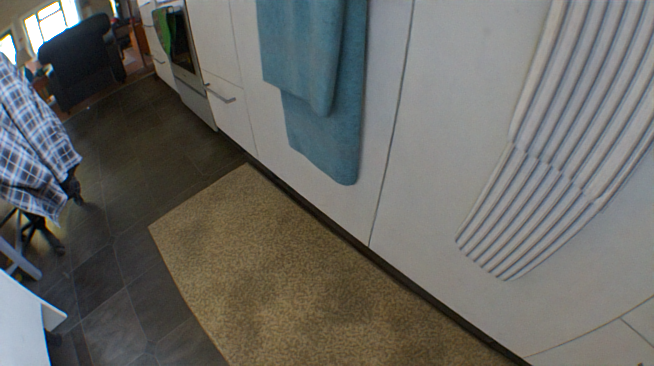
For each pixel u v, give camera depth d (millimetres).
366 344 612
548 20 130
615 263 193
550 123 168
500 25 195
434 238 448
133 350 528
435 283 518
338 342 616
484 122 272
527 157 223
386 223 534
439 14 235
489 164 295
